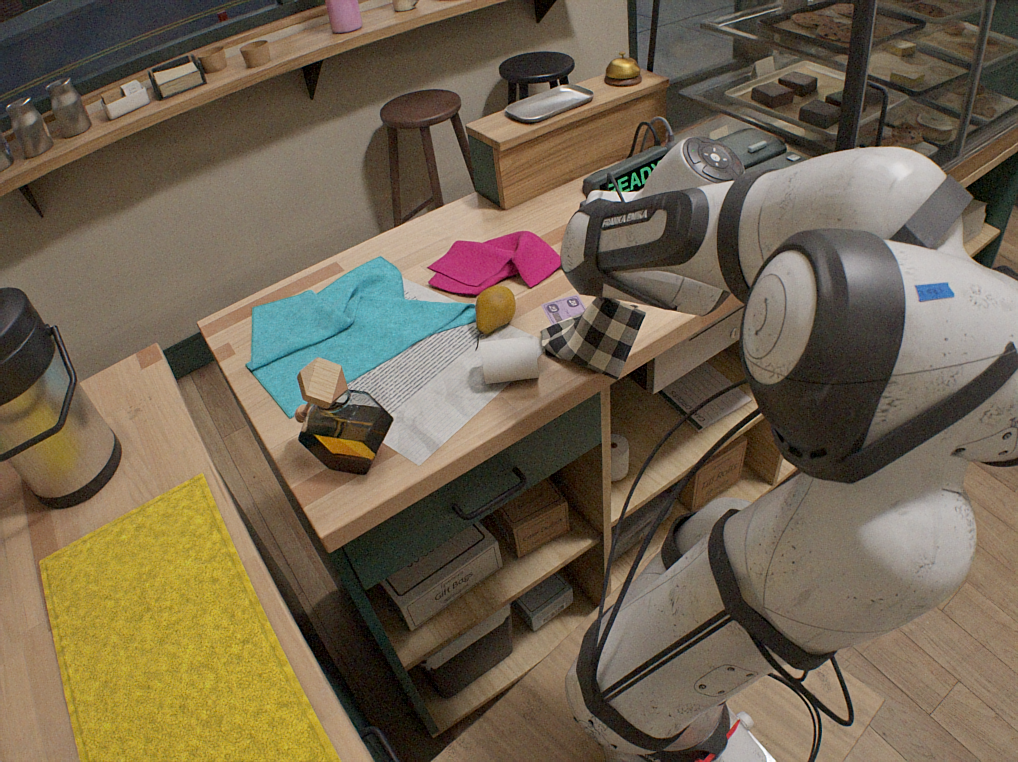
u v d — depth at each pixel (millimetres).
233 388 1134
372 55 2399
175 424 1088
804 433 335
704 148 694
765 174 501
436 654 1343
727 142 1290
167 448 1051
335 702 740
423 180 2816
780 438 379
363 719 1363
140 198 2196
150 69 2004
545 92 1441
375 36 2099
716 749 690
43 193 1990
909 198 371
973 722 1409
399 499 952
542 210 1413
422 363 1121
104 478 1002
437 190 2438
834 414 317
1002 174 1901
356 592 1041
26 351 840
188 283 2463
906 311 302
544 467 1141
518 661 1576
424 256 1341
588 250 660
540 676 907
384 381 1101
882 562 329
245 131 2289
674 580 499
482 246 1295
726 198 507
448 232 1393
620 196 783
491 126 1371
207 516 941
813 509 368
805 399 321
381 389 1089
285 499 2146
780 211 445
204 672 772
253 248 2545
